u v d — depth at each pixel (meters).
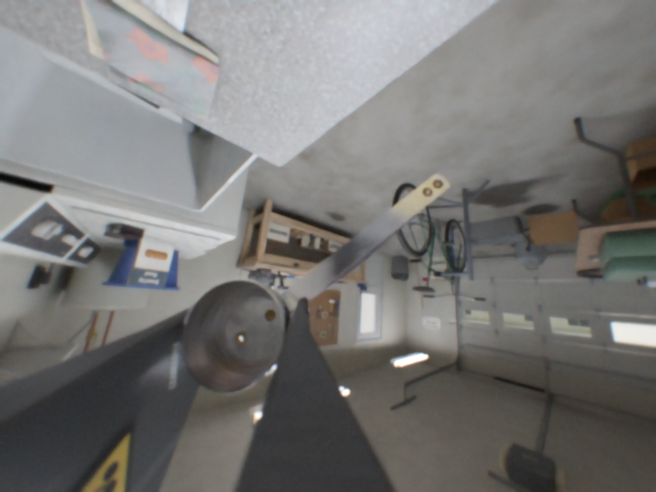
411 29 0.173
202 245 1.112
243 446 1.989
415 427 2.529
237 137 0.317
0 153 0.522
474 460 2.052
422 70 1.049
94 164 0.633
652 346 2.988
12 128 0.536
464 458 2.070
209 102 0.247
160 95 0.250
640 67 0.945
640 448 2.420
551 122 1.269
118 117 0.674
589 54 0.918
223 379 0.068
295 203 2.769
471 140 1.467
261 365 0.076
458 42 0.923
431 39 0.179
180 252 1.563
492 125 1.330
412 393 3.472
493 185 1.980
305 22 0.175
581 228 0.974
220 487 1.557
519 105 1.183
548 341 3.753
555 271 3.882
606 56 0.918
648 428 2.887
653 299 3.068
